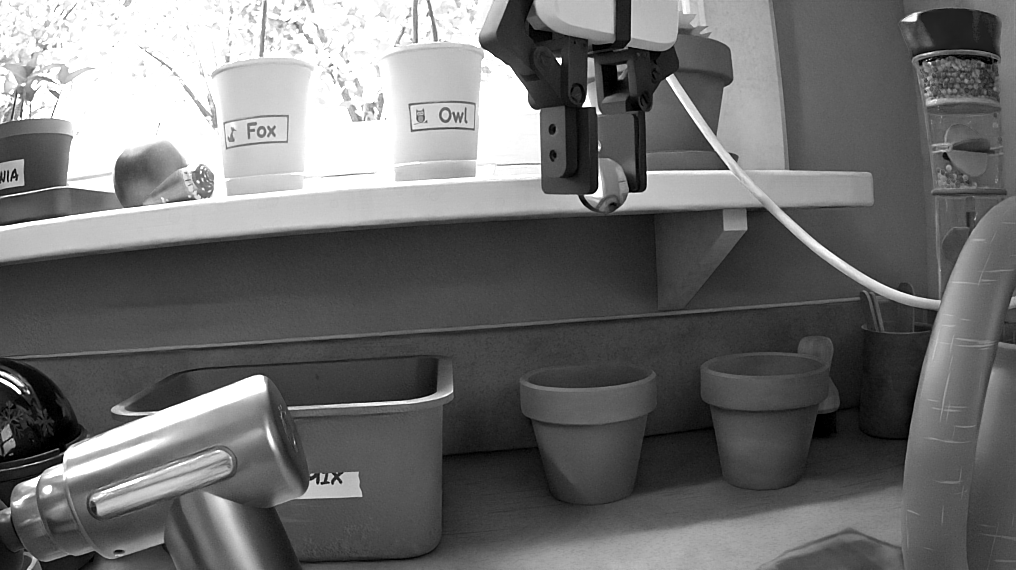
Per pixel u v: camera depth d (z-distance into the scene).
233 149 0.458
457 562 0.395
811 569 0.344
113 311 0.568
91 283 0.563
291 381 0.506
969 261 0.218
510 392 0.599
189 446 0.226
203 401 0.238
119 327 0.570
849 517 0.404
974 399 0.199
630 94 0.351
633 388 0.454
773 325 0.623
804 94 0.628
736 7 0.598
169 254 0.571
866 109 0.638
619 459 0.466
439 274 0.603
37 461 0.324
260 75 0.448
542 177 0.352
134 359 0.555
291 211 0.412
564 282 0.617
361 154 0.673
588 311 0.622
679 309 0.632
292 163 0.474
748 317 0.619
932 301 0.345
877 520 0.392
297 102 0.469
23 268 0.551
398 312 0.601
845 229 0.647
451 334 0.589
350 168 0.673
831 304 0.634
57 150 0.453
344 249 0.590
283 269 0.585
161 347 0.572
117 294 0.567
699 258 0.520
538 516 0.458
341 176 0.667
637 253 0.622
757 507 0.440
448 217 0.425
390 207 0.419
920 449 0.211
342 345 0.577
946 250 0.408
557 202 0.431
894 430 0.534
